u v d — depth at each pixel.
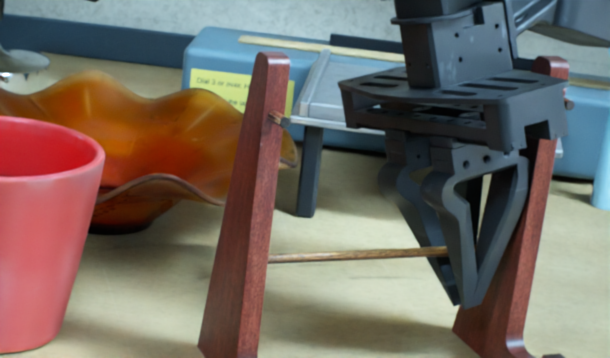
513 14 0.784
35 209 0.727
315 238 0.967
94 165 0.750
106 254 0.905
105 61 1.337
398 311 0.868
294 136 1.140
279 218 0.996
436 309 0.876
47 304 0.759
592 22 0.781
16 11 1.355
